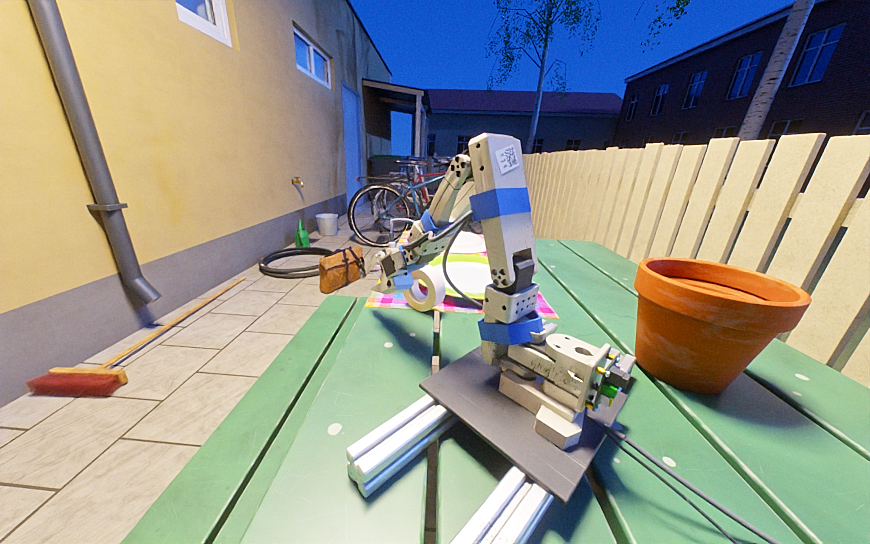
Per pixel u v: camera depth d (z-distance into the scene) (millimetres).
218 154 2247
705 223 1132
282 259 2951
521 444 256
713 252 1078
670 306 349
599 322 542
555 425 258
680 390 377
